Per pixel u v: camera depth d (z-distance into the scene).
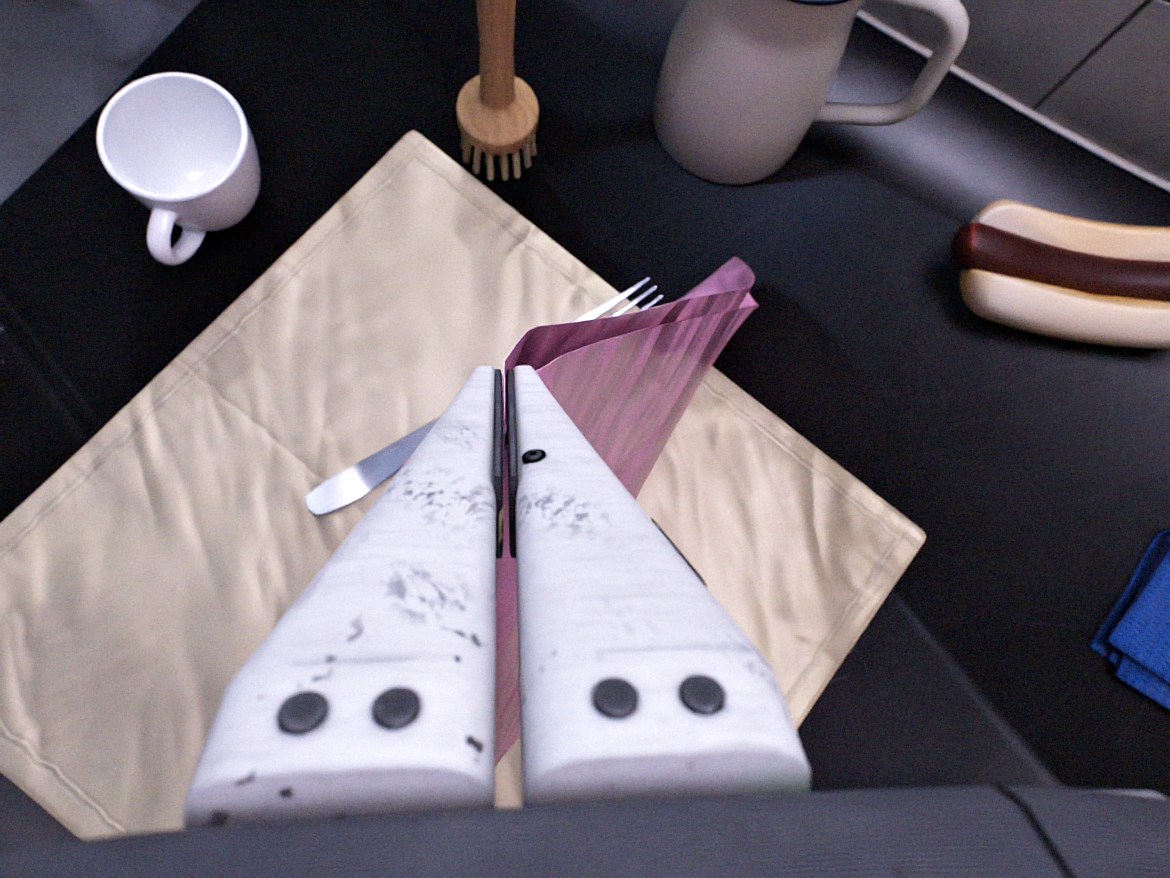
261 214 0.419
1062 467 0.424
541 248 0.428
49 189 0.413
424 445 0.118
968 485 0.417
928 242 0.449
